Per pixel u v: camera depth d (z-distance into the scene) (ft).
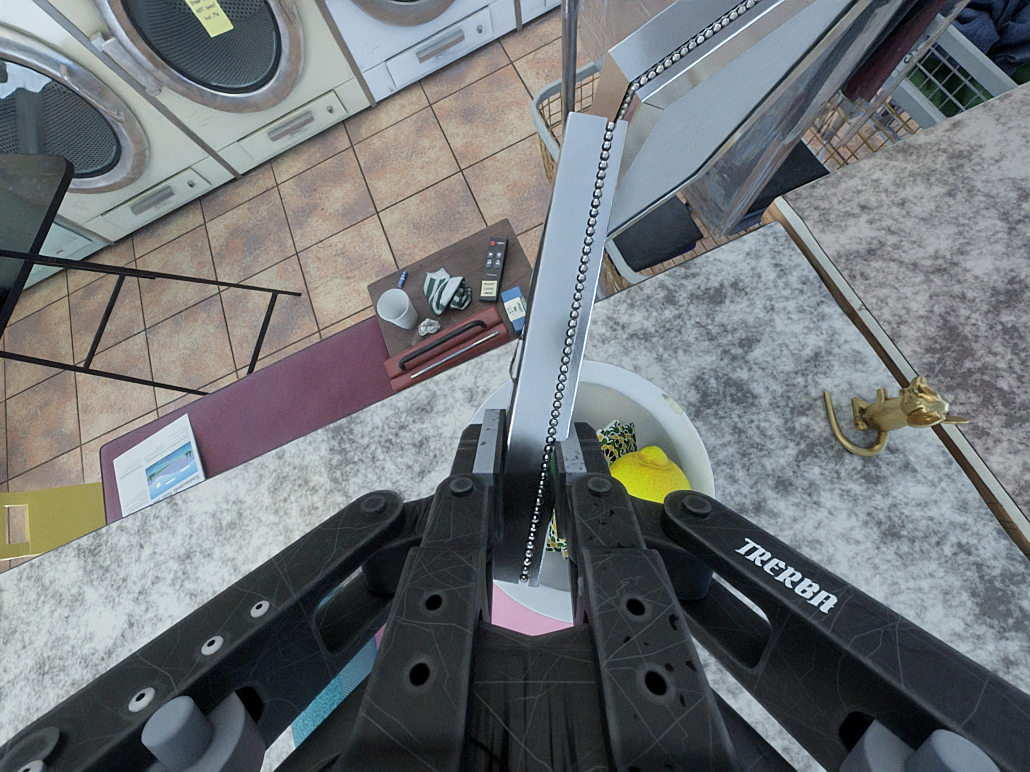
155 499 3.501
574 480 0.266
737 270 1.495
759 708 1.193
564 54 1.691
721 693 1.219
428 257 3.092
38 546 3.420
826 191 1.510
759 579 0.187
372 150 5.840
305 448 1.679
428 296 2.997
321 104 5.634
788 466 1.320
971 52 2.252
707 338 1.461
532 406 0.321
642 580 0.172
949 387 1.292
